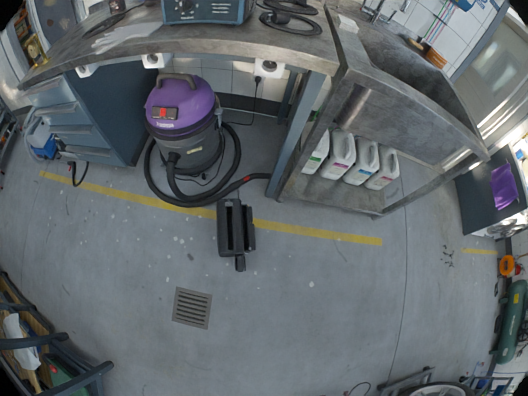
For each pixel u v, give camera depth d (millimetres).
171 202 1072
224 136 1302
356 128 608
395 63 658
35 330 469
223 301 967
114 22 362
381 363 906
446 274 1193
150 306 887
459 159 1379
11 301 427
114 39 307
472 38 366
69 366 424
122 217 1023
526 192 576
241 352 878
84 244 913
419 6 410
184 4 272
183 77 658
